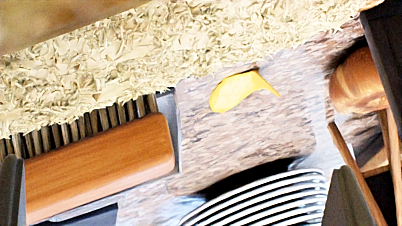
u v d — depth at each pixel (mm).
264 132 828
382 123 899
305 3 155
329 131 884
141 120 534
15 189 117
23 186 122
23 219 123
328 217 131
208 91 655
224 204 943
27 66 146
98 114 558
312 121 854
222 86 646
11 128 164
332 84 690
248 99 710
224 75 634
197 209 963
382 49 585
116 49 151
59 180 528
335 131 880
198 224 963
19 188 118
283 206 938
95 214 851
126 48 151
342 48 672
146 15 147
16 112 156
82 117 541
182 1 147
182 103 660
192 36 155
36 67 146
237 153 867
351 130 954
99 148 531
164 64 161
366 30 597
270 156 931
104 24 145
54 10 136
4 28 135
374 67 653
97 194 544
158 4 146
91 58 150
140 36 150
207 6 148
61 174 529
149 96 541
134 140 531
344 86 674
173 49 155
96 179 528
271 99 733
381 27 592
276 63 650
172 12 149
